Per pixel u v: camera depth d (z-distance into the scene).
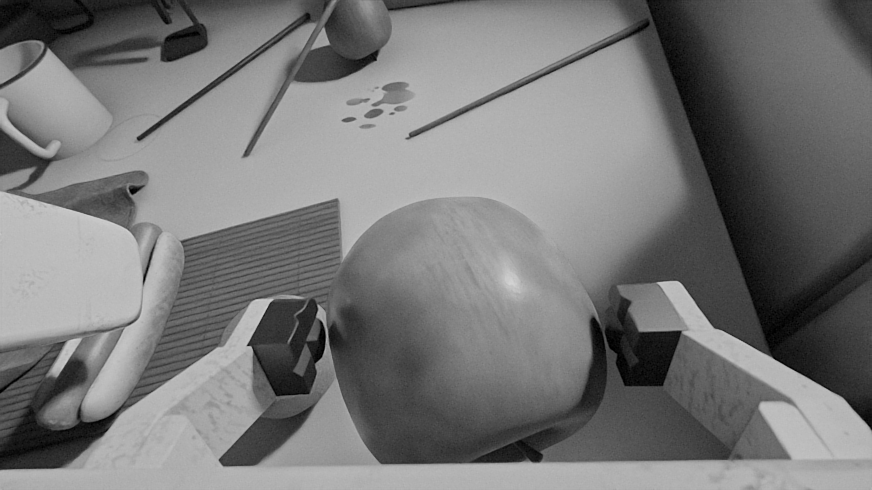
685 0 0.377
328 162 0.343
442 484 0.053
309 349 0.102
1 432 0.251
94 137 0.423
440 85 0.375
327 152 0.351
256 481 0.056
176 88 0.458
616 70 0.343
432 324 0.086
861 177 0.186
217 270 0.293
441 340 0.085
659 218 0.258
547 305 0.091
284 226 0.305
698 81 0.353
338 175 0.332
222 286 0.284
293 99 0.405
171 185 0.363
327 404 0.230
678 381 0.087
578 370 0.088
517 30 0.402
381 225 0.110
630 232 0.256
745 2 0.277
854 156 0.189
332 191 0.323
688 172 0.273
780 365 0.072
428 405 0.083
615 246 0.252
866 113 0.182
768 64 0.253
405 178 0.317
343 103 0.386
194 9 0.572
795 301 0.241
